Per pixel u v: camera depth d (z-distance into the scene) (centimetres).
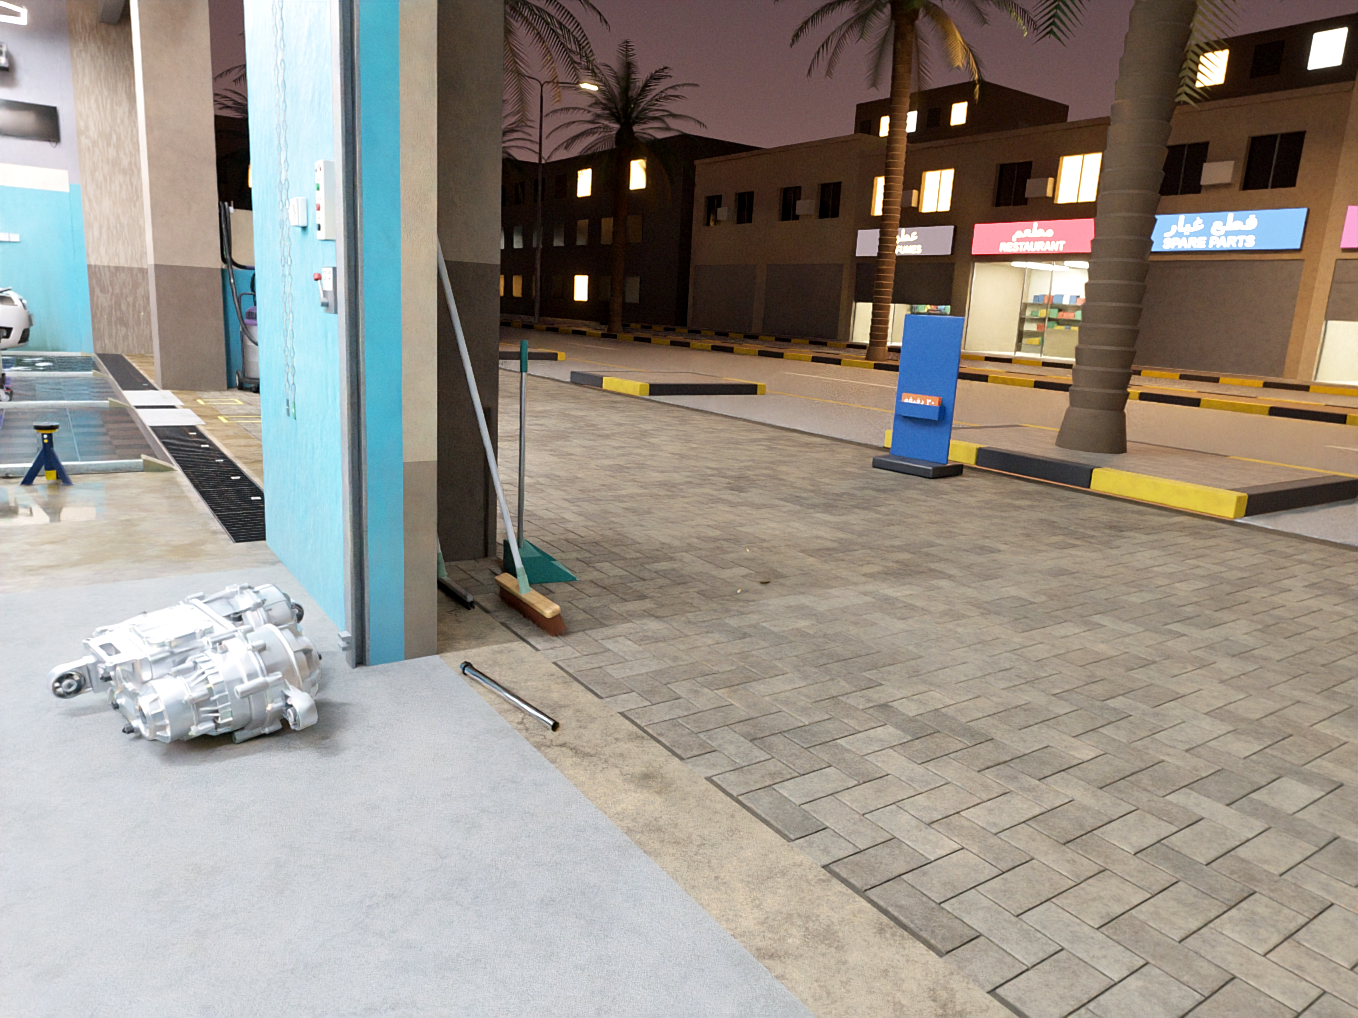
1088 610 361.2
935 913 170.6
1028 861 190.0
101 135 1229.5
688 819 197.1
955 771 225.2
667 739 233.1
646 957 154.6
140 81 852.0
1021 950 161.8
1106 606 367.9
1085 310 715.5
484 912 163.6
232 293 904.1
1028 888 179.9
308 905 162.7
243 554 370.6
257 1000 140.5
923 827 199.3
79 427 642.0
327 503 295.6
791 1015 143.7
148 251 906.3
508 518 301.9
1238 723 263.0
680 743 231.4
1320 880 188.2
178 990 141.6
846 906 171.0
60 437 598.9
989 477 664.5
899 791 214.1
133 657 208.7
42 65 1187.7
